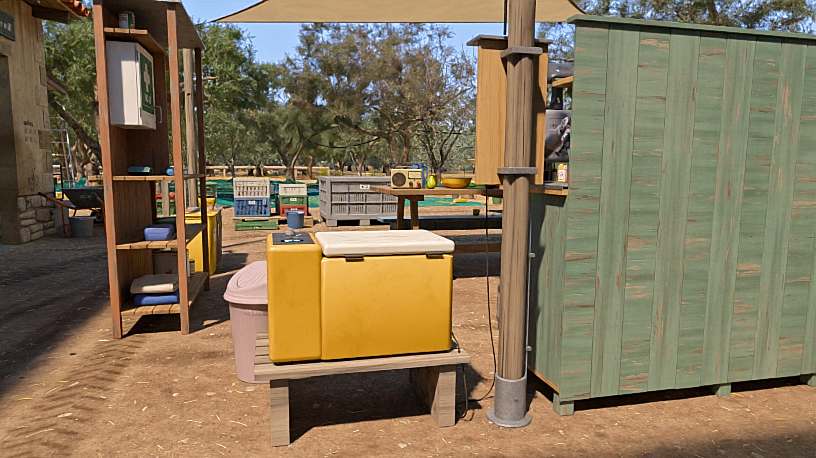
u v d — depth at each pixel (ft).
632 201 6.461
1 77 19.501
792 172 7.002
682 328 6.868
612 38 6.139
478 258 18.071
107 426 6.269
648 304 6.696
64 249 19.283
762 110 6.768
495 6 17.278
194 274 12.630
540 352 6.997
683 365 6.942
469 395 7.201
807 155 7.029
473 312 11.338
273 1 15.576
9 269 15.564
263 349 6.404
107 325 10.220
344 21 17.918
